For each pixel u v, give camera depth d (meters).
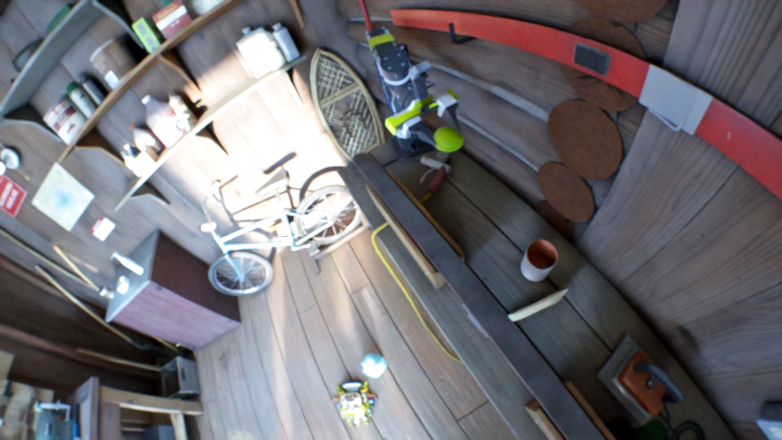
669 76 0.157
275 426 1.111
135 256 1.136
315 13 0.992
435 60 0.703
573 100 0.357
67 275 0.871
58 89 0.444
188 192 1.233
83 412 0.456
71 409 0.467
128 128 0.808
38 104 0.394
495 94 0.605
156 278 1.036
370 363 1.216
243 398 1.254
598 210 0.434
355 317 1.461
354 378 1.232
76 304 0.973
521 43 0.352
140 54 0.651
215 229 1.494
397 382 1.170
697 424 0.177
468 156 0.879
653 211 0.295
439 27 0.513
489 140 0.767
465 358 0.497
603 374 0.360
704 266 0.211
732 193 0.142
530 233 0.627
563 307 0.489
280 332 1.512
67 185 0.682
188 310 1.260
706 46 0.105
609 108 0.295
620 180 0.345
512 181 0.723
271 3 0.854
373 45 0.594
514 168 0.700
